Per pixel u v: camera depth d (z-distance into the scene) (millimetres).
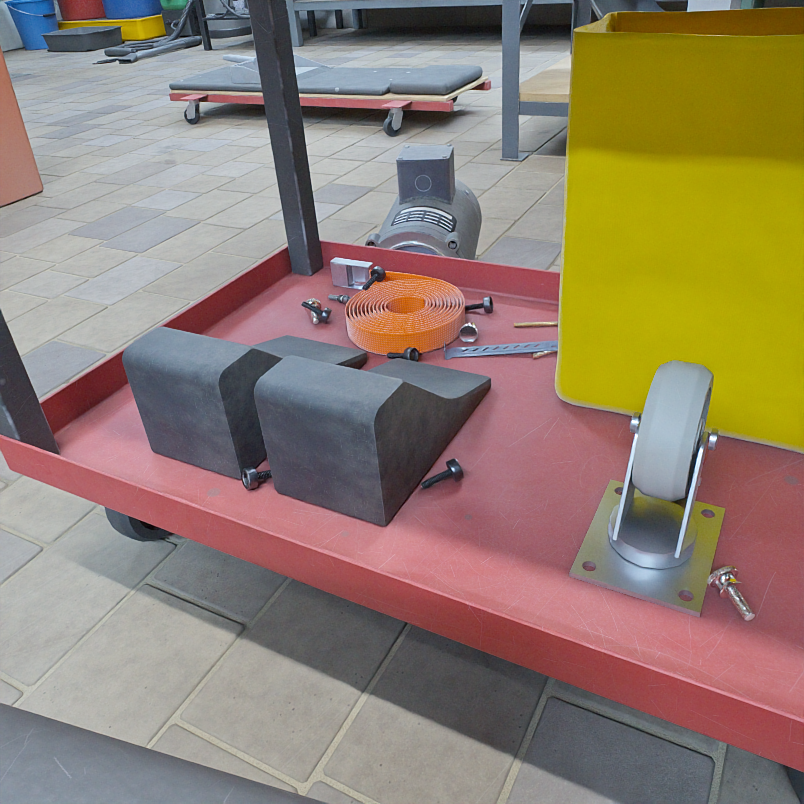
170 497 510
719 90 443
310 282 886
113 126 2363
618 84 473
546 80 1713
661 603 444
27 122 2535
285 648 600
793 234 480
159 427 589
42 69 3649
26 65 3831
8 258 1415
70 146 2176
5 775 101
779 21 512
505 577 473
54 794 98
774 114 437
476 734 525
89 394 674
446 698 550
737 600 433
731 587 436
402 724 535
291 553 472
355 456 492
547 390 651
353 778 504
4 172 1685
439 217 976
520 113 1643
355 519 529
